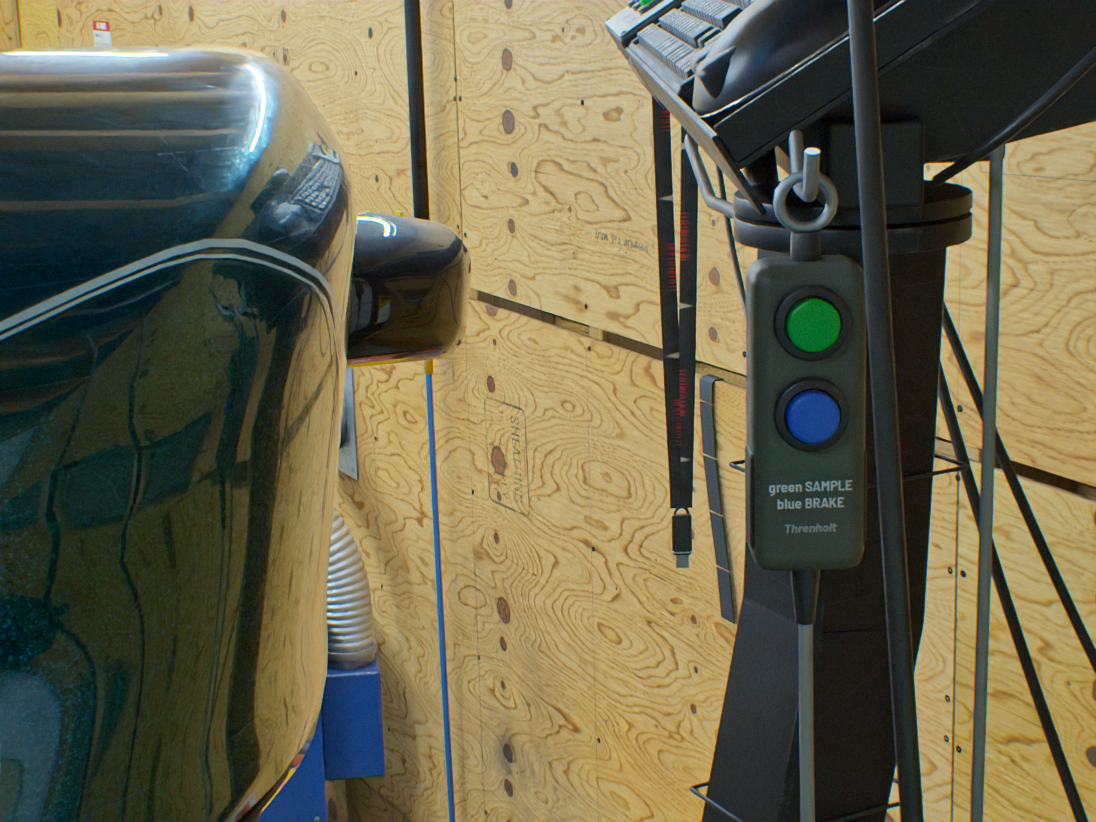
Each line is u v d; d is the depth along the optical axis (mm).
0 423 633
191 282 692
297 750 790
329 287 769
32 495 637
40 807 650
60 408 646
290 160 767
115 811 671
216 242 706
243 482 714
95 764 664
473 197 3072
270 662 751
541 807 3151
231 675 720
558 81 2775
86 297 663
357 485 3684
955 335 1063
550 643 3041
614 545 2812
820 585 895
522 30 2851
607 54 2643
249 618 728
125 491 664
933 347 898
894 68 795
